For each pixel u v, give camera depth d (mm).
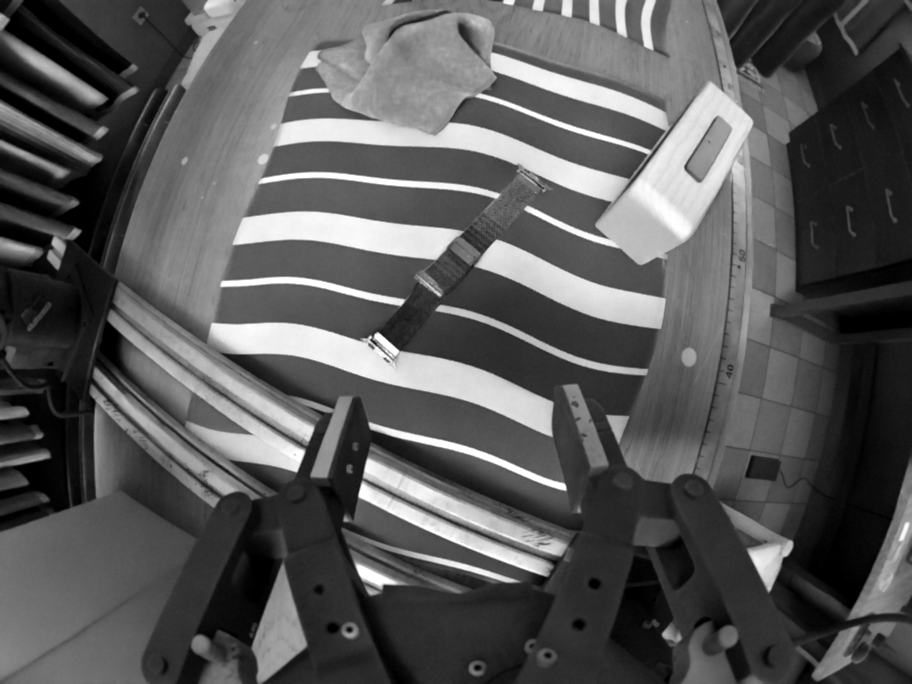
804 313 921
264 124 276
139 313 243
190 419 267
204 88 284
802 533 994
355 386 262
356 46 271
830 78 917
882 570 312
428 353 261
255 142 276
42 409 1000
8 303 150
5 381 581
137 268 278
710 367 250
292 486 86
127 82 728
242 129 278
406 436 259
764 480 1063
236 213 273
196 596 58
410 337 259
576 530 250
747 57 820
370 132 270
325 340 264
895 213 506
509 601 61
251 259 270
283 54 280
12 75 310
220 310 269
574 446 99
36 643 61
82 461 1085
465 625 58
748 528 813
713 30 260
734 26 720
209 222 275
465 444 257
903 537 306
